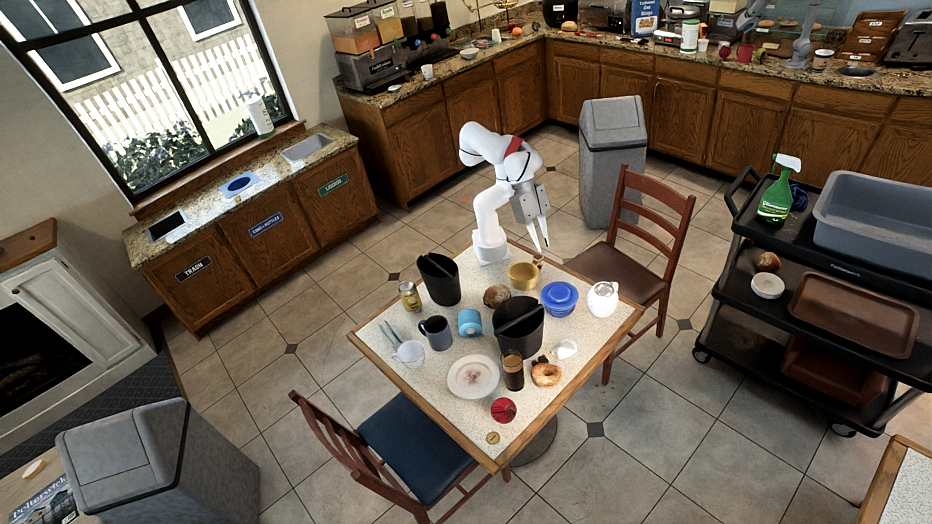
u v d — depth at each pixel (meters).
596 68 3.328
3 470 2.263
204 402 2.407
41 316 2.202
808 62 2.320
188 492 1.449
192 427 1.616
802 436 1.710
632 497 1.687
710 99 2.766
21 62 2.053
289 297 2.965
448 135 3.333
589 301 1.402
